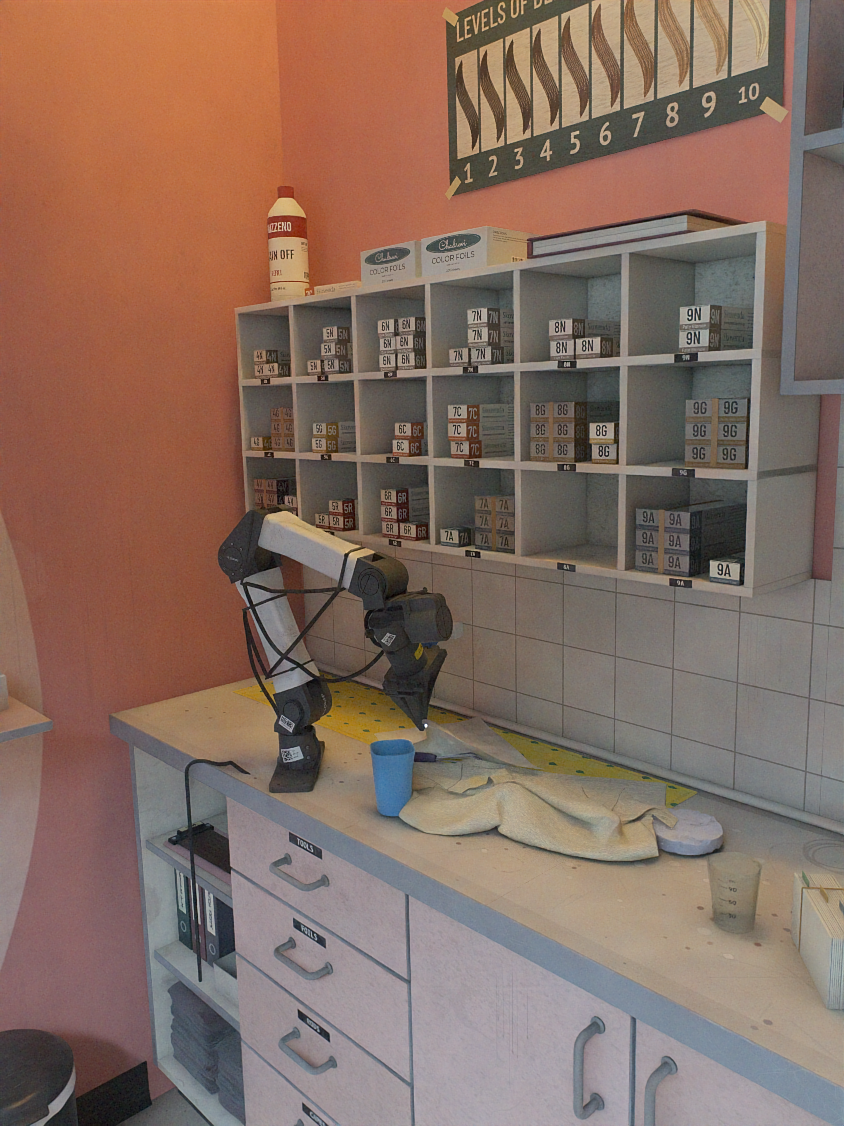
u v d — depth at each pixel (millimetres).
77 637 1814
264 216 2003
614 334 1382
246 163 1959
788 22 1209
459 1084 1224
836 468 1238
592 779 1475
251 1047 1642
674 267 1304
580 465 1329
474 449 1507
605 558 1402
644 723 1506
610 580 1518
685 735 1452
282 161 2019
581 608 1569
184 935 1972
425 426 1614
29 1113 1532
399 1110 1331
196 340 1923
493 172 1595
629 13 1370
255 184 1979
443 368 1503
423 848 1266
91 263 1756
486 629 1739
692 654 1425
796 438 1200
